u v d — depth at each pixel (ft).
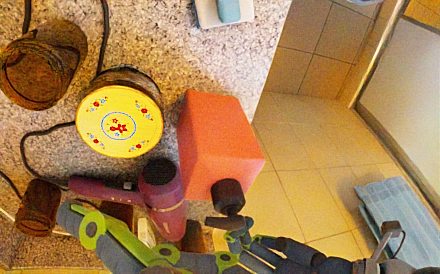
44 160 1.084
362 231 2.472
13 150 0.979
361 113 4.723
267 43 0.973
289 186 2.807
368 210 2.483
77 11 0.681
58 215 0.302
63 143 1.051
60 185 1.240
